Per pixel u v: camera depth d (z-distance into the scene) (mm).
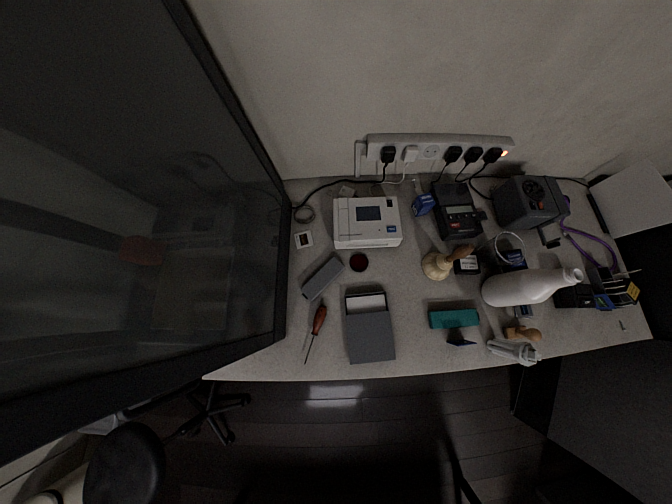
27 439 65
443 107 360
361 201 461
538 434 953
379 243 456
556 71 271
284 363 413
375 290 460
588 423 628
